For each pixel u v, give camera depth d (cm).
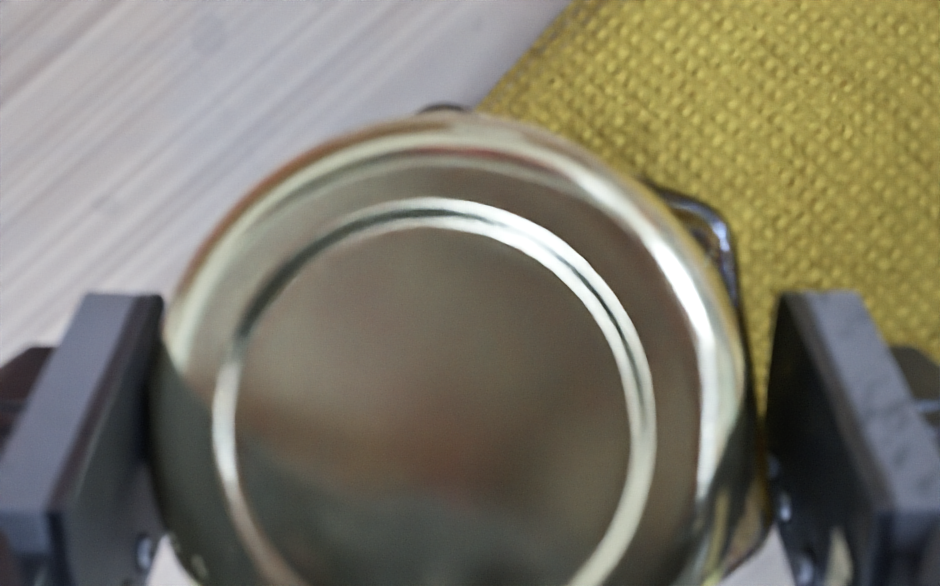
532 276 11.9
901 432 11.2
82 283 19.5
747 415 11.8
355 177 12.1
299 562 12.3
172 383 12.5
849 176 17.7
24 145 19.7
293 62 19.2
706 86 18.0
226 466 12.4
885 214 17.6
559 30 18.3
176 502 12.4
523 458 11.9
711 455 11.6
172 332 12.5
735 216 17.9
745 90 17.9
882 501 10.4
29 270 19.6
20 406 12.4
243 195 12.6
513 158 11.9
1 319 19.7
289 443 12.3
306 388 12.3
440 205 12.0
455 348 12.0
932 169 17.5
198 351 12.4
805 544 12.5
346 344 12.2
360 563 12.2
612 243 11.7
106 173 19.5
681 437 11.6
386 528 12.2
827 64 17.7
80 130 19.6
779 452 13.6
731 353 11.7
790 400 13.1
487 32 18.8
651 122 18.1
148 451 12.6
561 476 11.9
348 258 12.2
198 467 12.4
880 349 12.3
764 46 17.9
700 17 18.0
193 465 12.4
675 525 11.6
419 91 18.9
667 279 11.7
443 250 12.1
